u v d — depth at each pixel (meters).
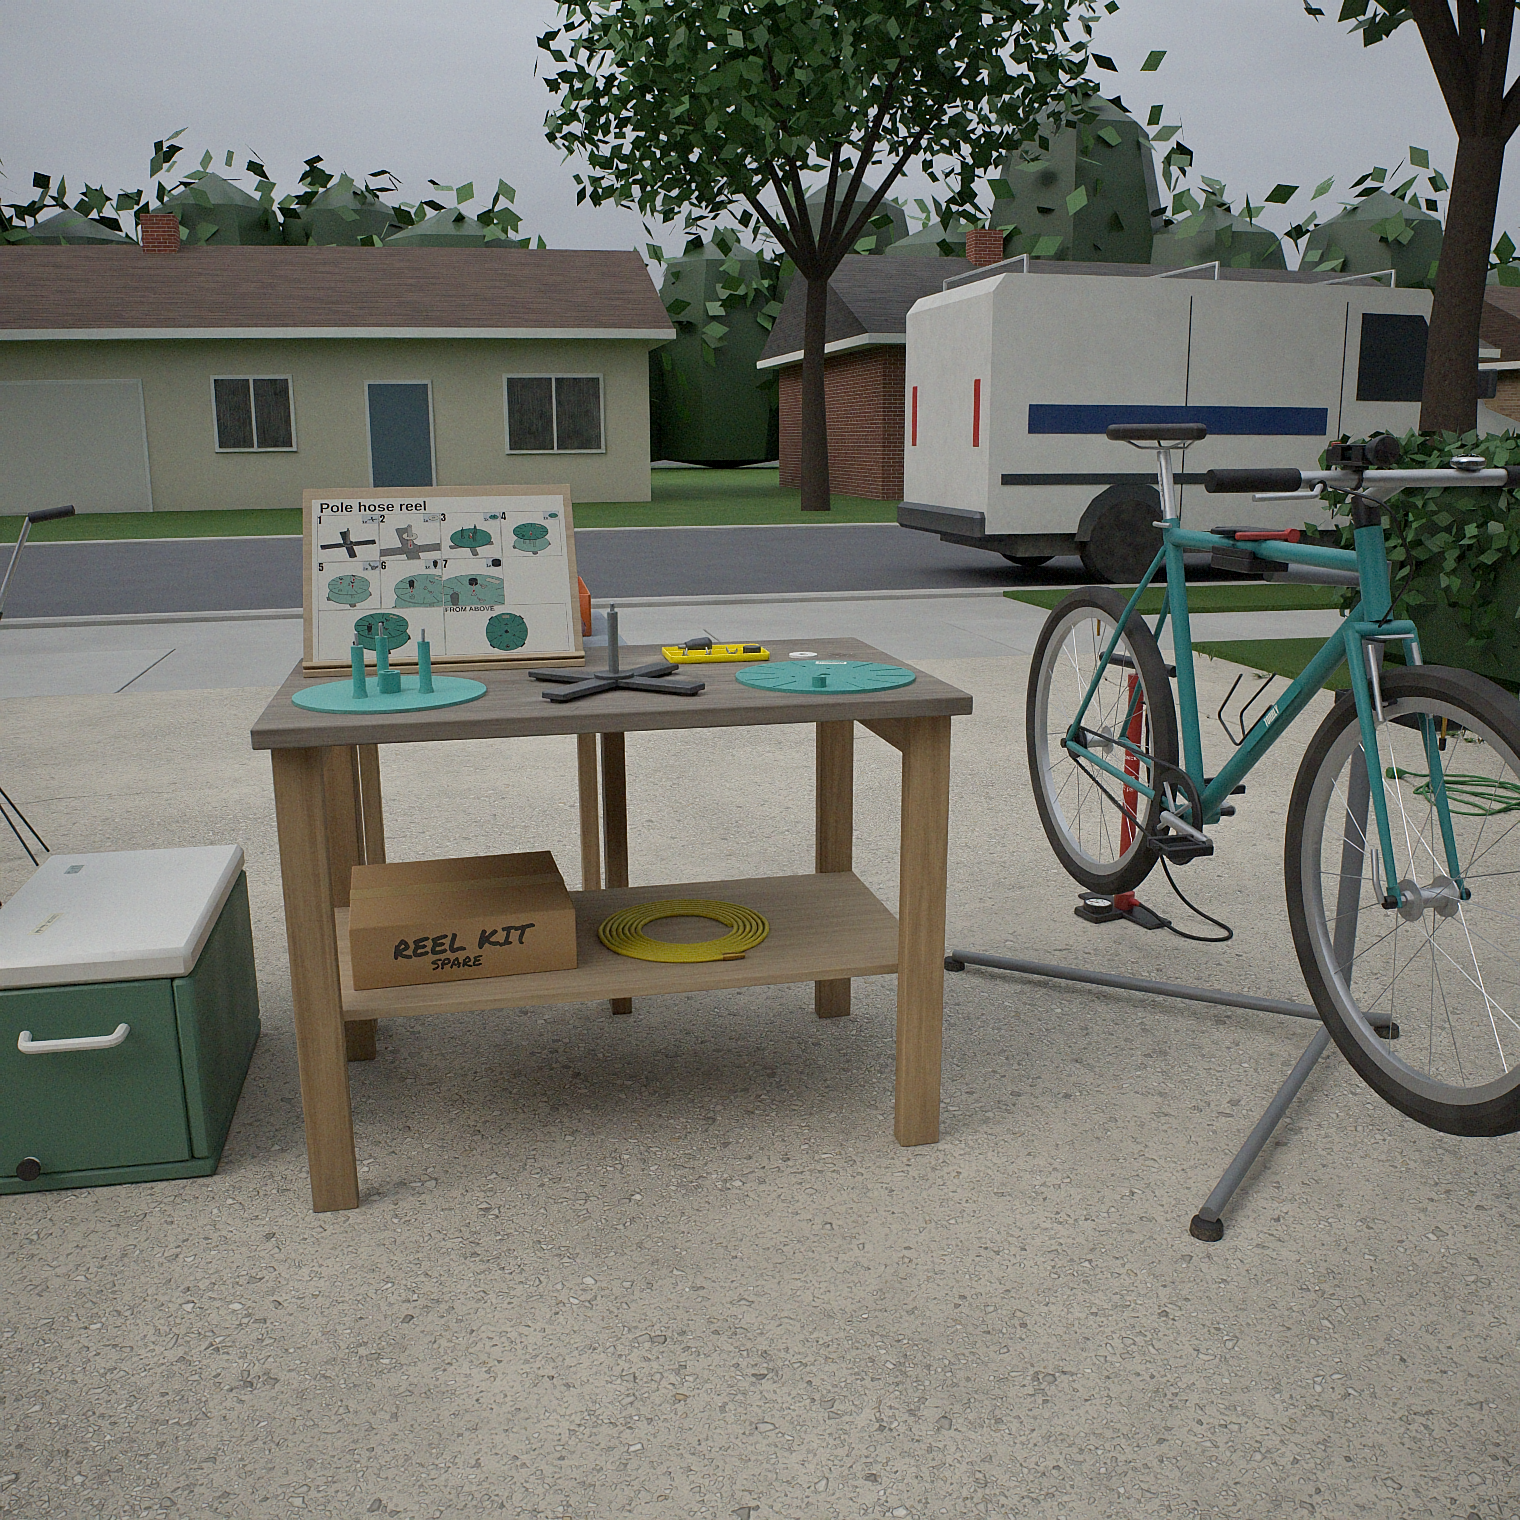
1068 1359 1.652
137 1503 1.414
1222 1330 1.701
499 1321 1.732
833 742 2.537
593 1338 1.700
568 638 2.261
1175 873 3.526
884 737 2.187
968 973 2.875
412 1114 2.276
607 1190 2.044
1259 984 2.801
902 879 2.090
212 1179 2.067
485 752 4.940
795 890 2.486
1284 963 2.912
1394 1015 2.639
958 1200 2.011
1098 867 2.871
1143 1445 1.503
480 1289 1.799
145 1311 1.742
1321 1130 2.200
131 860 2.413
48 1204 1.990
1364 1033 2.017
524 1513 1.411
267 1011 2.690
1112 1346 1.675
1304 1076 2.288
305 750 1.833
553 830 3.948
